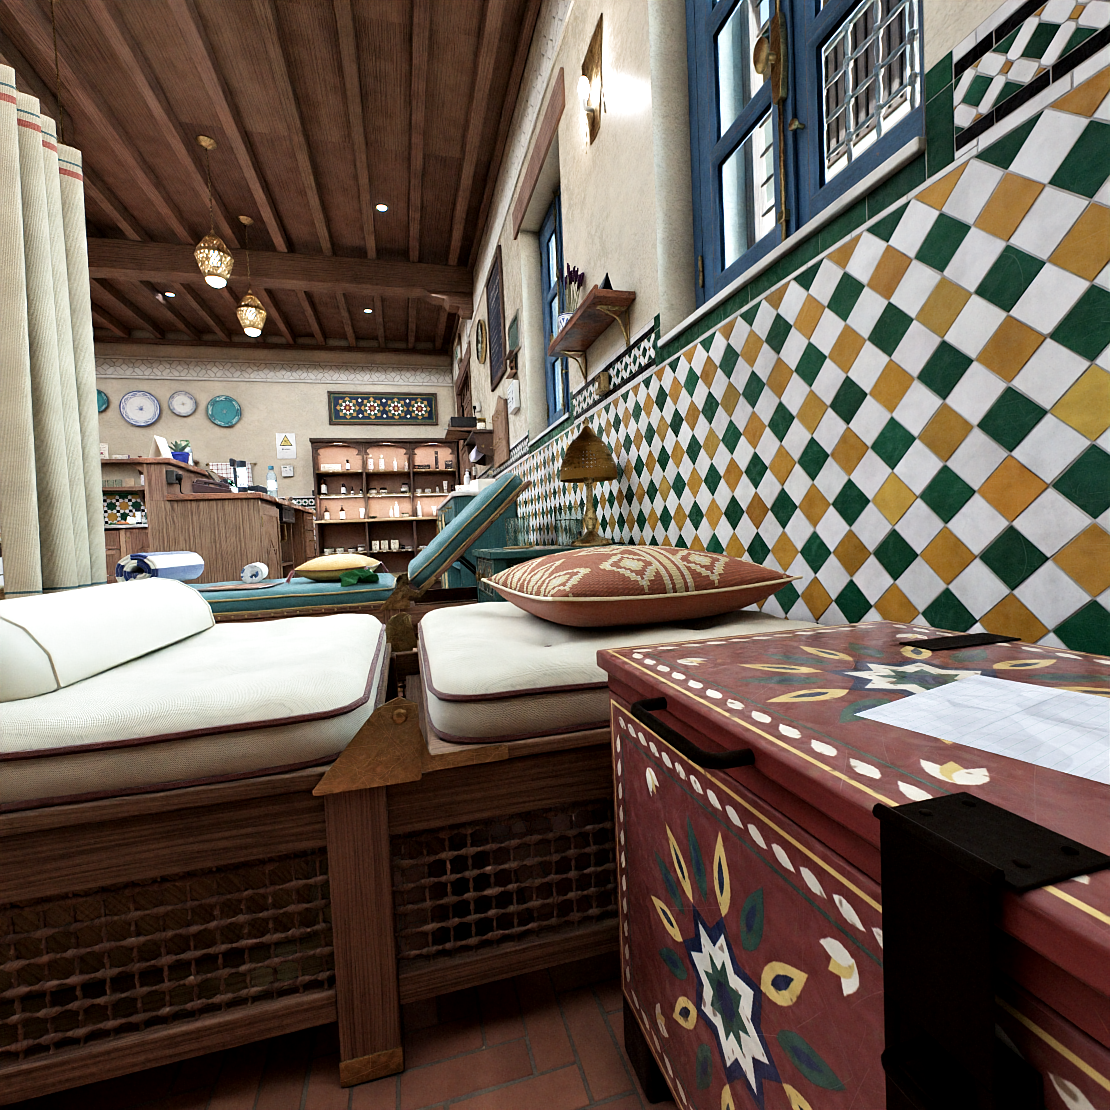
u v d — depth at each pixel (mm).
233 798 579
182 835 574
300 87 3017
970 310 702
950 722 360
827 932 306
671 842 491
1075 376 597
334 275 4593
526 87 2720
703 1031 453
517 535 3585
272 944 609
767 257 1054
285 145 3448
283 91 2904
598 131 1877
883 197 816
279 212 4137
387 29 2699
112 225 4203
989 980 202
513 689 668
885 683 452
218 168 3628
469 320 5203
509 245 3355
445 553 2258
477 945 678
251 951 697
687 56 1513
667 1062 526
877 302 836
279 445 6584
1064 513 615
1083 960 178
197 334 6268
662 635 825
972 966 207
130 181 3715
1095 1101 186
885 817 241
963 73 695
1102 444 578
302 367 6619
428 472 6969
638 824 564
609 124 1783
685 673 512
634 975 599
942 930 219
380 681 939
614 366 1853
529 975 760
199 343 6299
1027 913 194
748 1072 391
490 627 997
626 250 1708
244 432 6488
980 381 695
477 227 4186
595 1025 679
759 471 1134
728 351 1217
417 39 2645
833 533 947
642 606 852
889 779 286
